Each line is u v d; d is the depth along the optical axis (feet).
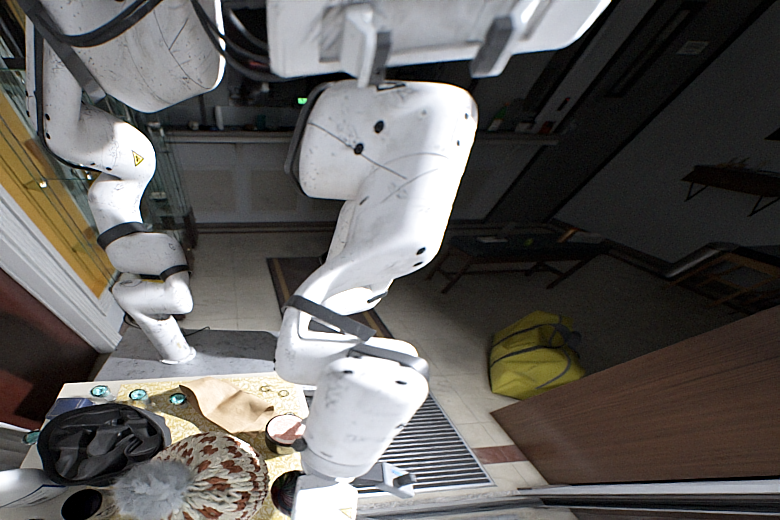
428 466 3.874
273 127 7.512
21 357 3.544
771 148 6.644
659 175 8.421
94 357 5.215
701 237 7.781
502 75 7.440
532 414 3.847
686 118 7.819
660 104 8.028
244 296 7.028
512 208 10.776
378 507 3.492
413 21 0.488
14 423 3.338
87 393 1.726
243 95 11.725
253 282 7.550
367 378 0.500
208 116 7.642
